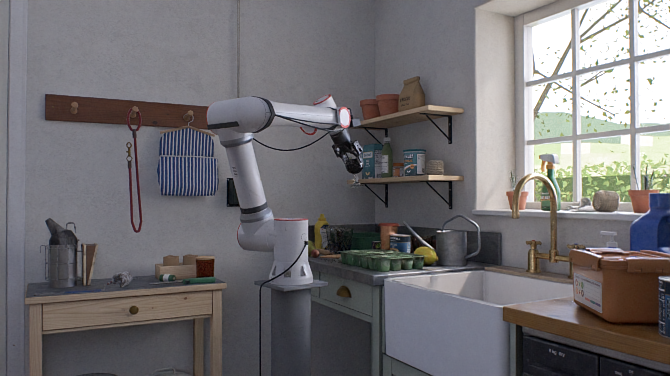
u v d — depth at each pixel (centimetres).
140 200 235.6
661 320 104.6
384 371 188.1
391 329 181.1
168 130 241.8
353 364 293.0
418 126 266.0
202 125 252.9
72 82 228.7
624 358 111.2
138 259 240.5
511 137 241.2
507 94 240.4
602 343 110.0
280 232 175.7
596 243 179.7
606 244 176.4
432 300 161.7
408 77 273.6
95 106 230.8
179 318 215.4
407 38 274.7
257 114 167.1
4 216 215.2
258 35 269.2
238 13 264.3
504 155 239.0
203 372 248.6
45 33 223.9
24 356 218.4
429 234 255.1
